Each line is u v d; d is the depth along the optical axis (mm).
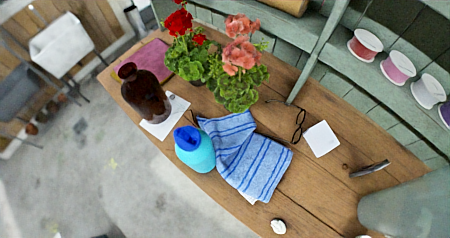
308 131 530
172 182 1363
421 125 270
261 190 445
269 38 644
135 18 1905
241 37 307
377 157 520
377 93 318
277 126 590
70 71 1748
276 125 592
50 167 1384
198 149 362
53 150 1474
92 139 1539
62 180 1329
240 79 452
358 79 334
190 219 1227
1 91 1080
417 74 328
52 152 1463
